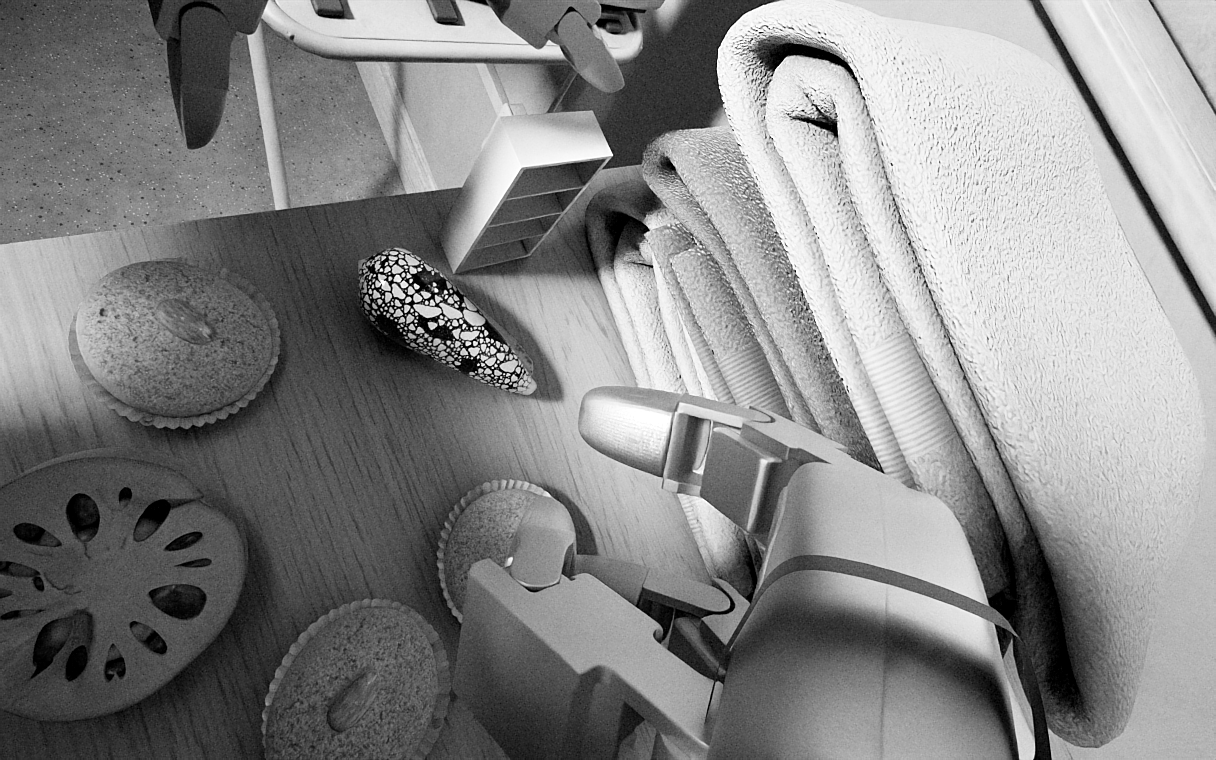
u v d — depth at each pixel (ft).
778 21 0.788
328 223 0.992
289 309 0.916
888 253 0.764
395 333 0.900
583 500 1.072
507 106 2.845
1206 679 1.360
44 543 0.574
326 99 4.154
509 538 0.918
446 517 0.938
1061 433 0.717
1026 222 0.863
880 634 0.264
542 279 1.182
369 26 1.070
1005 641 0.903
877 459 0.864
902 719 0.235
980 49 1.001
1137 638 0.706
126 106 3.472
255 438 0.837
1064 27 1.206
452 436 0.985
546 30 0.708
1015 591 0.775
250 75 3.923
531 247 1.155
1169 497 0.824
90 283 0.795
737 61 0.860
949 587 0.287
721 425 0.542
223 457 0.810
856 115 0.764
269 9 0.974
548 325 1.154
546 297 1.173
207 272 0.836
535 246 1.146
